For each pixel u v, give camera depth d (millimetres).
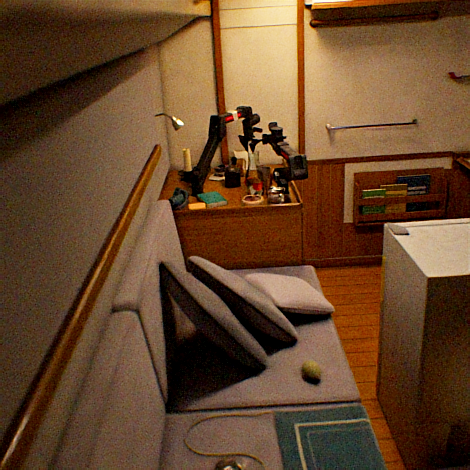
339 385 1762
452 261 1720
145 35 1468
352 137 3242
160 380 1676
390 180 3343
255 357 1812
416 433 1866
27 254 857
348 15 2977
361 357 2631
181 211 2508
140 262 1820
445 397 1812
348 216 3439
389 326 2075
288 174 2501
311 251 3525
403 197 3306
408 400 1901
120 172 1603
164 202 2406
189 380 1833
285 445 1530
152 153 2339
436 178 3344
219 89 3098
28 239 864
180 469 1474
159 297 1831
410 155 3284
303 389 1754
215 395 1752
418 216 3356
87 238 1209
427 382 1785
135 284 1671
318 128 3217
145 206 2290
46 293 931
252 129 3004
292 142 3247
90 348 1337
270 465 1468
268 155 3275
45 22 209
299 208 2515
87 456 1022
